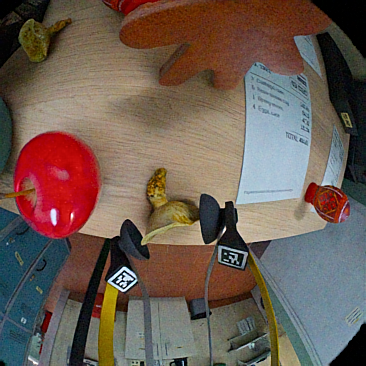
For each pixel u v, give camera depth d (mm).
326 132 118
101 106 97
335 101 77
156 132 111
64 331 763
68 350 505
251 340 907
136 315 1152
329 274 302
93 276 416
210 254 1225
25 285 355
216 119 110
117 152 114
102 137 108
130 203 133
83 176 67
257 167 130
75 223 68
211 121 111
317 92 90
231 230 71
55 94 83
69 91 85
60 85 80
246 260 61
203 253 1207
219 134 116
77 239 1027
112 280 76
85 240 1036
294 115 108
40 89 75
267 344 652
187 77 78
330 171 149
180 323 1116
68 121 97
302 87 90
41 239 611
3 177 100
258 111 107
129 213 137
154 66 87
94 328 1014
